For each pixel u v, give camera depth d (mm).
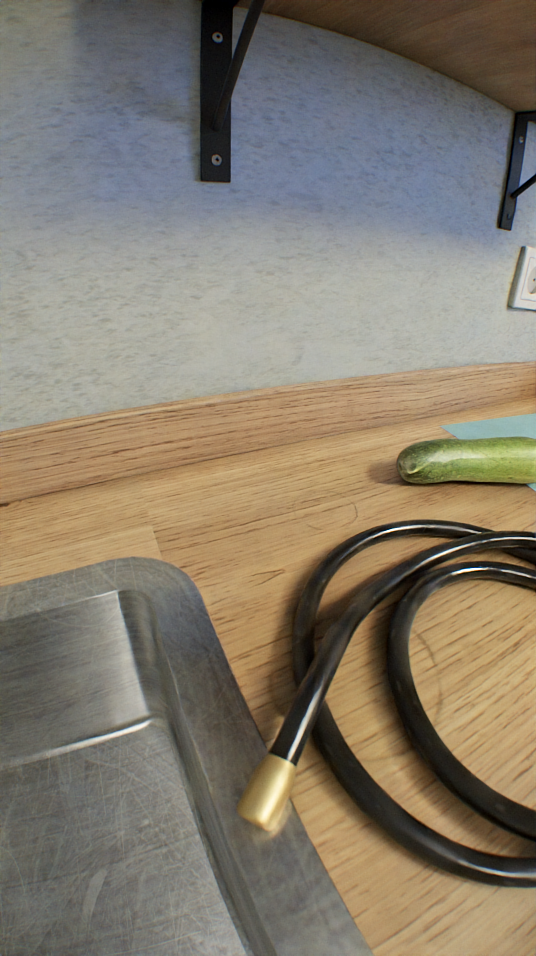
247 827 125
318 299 351
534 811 109
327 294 352
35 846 206
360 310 377
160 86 208
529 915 88
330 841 122
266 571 245
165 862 211
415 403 442
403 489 328
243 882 113
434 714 166
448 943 85
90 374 300
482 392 489
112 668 255
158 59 196
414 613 205
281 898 103
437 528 269
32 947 146
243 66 218
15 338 260
